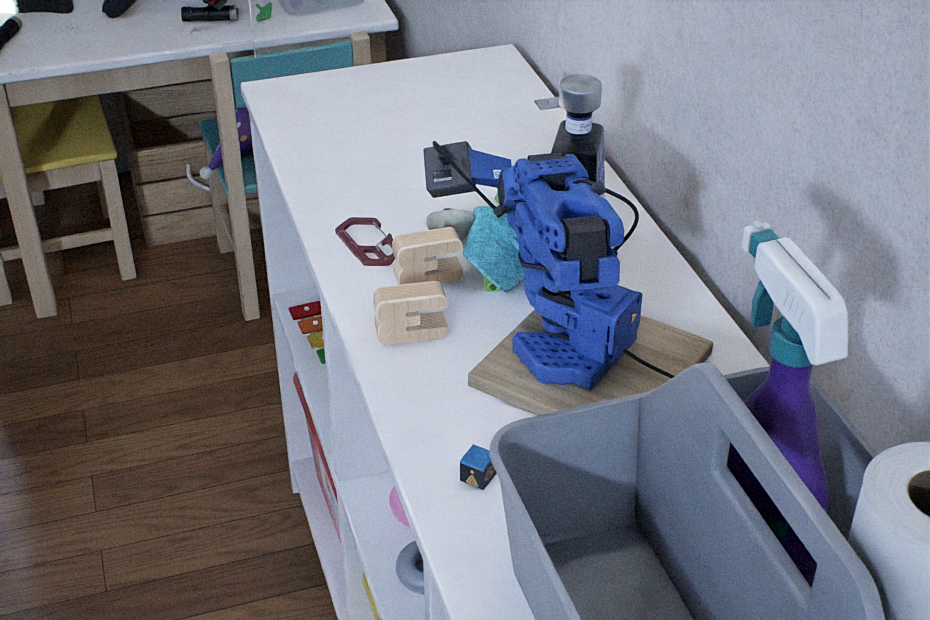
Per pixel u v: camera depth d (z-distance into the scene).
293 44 2.248
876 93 0.977
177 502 2.020
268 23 2.240
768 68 1.125
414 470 1.072
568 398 1.120
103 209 2.655
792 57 1.083
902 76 0.942
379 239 1.346
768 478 0.781
